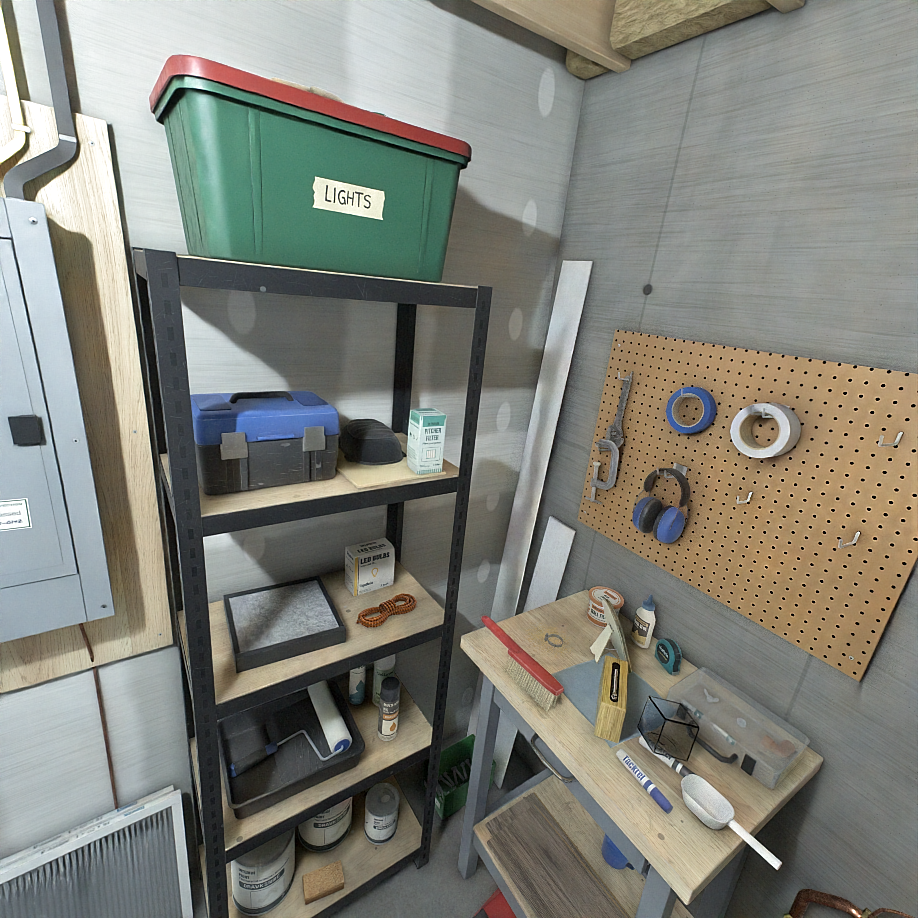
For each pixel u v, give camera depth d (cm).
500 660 127.6
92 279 95.7
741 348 112.6
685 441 125.9
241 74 70.7
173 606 126.8
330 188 83.9
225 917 122.5
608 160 138.5
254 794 127.9
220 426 91.3
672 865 86.4
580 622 145.6
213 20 94.8
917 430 90.0
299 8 101.3
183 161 82.3
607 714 105.7
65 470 94.9
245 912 140.5
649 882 97.9
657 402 131.2
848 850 109.7
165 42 92.2
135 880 137.7
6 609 97.4
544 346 166.6
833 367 98.9
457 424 157.7
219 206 76.7
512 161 138.0
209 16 94.4
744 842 93.3
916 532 91.7
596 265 145.5
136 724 132.0
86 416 102.2
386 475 111.7
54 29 82.9
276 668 111.9
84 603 104.6
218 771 107.2
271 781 131.3
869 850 106.5
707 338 120.9
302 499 97.4
